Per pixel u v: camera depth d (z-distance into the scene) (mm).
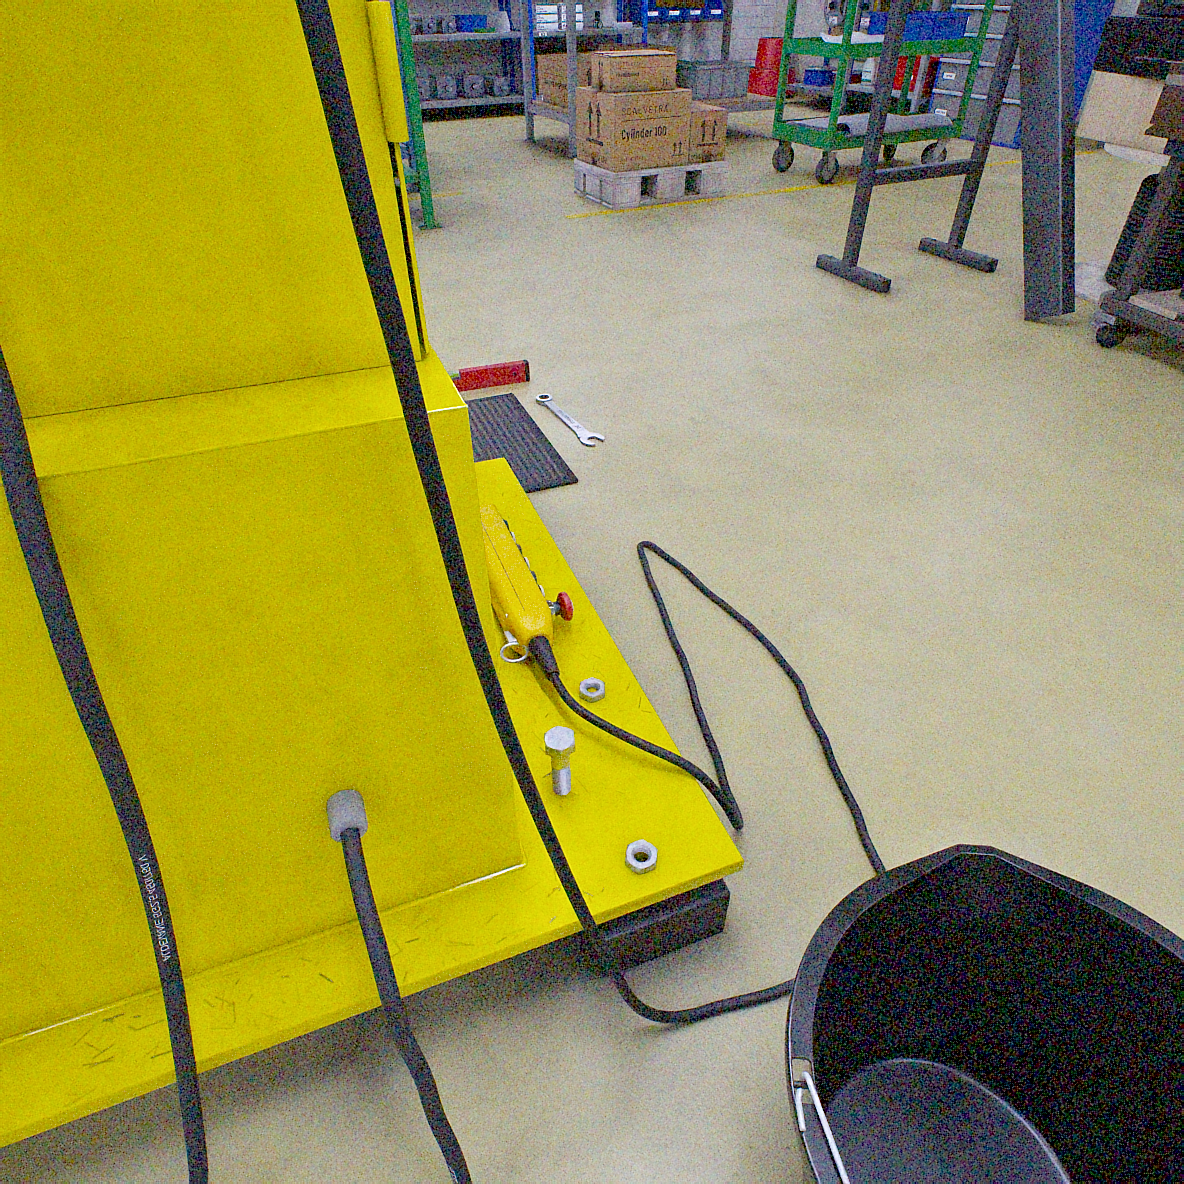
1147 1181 574
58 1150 676
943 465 1606
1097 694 1095
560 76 4304
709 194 3521
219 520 430
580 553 1369
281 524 445
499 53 5738
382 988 545
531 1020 758
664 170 3363
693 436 1713
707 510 1476
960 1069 705
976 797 959
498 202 3492
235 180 401
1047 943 602
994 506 1482
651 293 2483
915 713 1069
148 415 435
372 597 498
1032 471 1585
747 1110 697
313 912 673
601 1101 703
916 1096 690
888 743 1027
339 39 383
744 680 1121
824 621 1222
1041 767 995
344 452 433
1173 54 2084
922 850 902
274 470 424
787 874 879
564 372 1993
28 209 378
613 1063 727
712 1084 713
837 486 1543
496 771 649
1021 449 1658
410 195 3614
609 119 3195
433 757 610
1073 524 1432
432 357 499
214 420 429
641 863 736
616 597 1272
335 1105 702
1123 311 2017
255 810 574
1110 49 2266
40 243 388
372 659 529
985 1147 660
